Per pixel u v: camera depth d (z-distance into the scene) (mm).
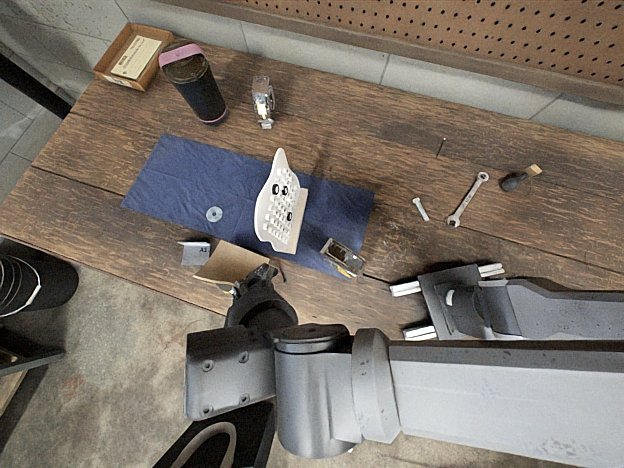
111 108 628
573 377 92
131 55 662
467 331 402
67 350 1282
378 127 596
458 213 520
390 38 507
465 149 574
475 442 103
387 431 112
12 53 1087
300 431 124
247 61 667
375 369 118
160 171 570
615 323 205
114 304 1346
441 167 561
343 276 491
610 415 85
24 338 1304
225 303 483
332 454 119
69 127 614
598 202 529
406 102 617
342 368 127
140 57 659
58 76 1174
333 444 121
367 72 620
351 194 543
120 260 512
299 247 510
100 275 1394
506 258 498
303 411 126
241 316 240
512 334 308
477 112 604
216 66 664
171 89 643
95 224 536
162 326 1308
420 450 1129
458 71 545
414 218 527
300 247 510
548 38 427
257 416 1086
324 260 479
